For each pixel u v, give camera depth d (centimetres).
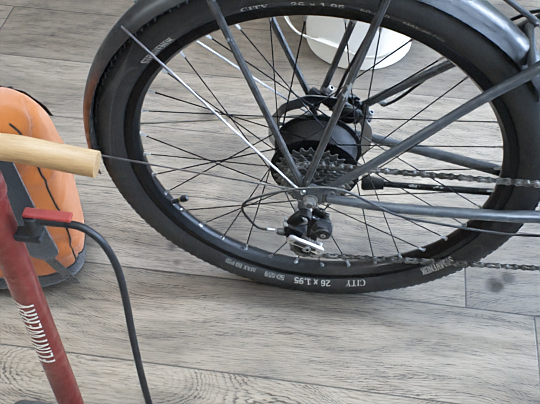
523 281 141.8
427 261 128.2
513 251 146.3
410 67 182.4
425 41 94.0
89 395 126.6
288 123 114.0
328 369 129.7
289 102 114.5
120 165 118.9
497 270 143.4
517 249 146.7
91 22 193.7
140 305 138.1
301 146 110.3
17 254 85.5
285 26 192.9
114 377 128.7
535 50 93.3
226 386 127.6
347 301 138.8
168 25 96.4
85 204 153.9
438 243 126.4
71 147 73.3
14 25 192.6
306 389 127.3
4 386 127.7
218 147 164.7
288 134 113.8
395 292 140.1
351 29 104.4
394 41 177.2
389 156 102.6
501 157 162.8
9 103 112.4
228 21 95.8
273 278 137.2
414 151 118.4
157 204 126.5
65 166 73.0
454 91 176.7
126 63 102.3
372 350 132.2
